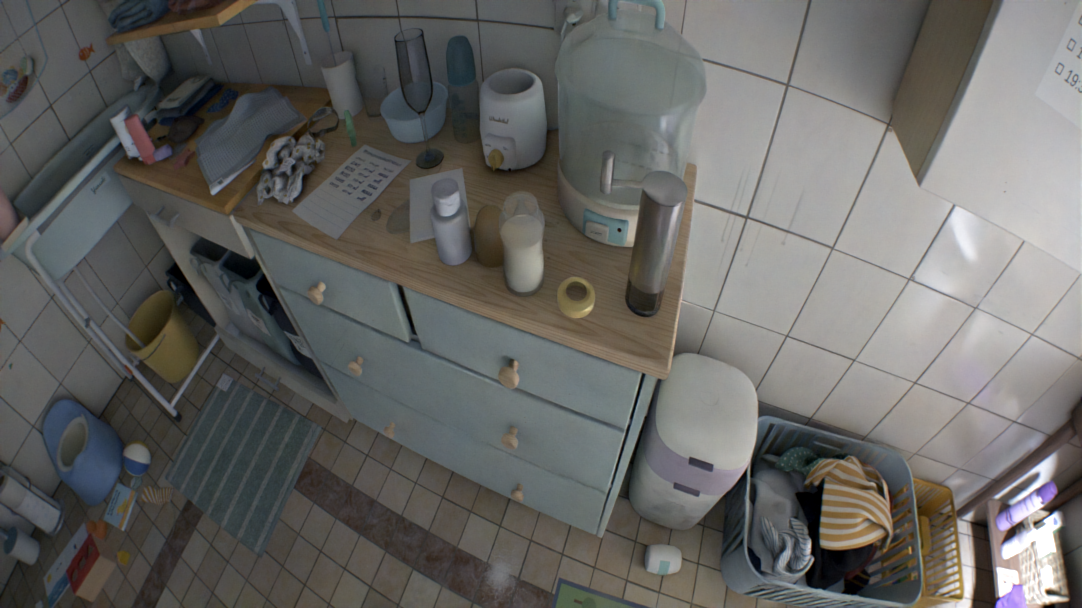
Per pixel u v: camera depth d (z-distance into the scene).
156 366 1.418
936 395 0.849
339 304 0.815
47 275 0.882
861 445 1.037
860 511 0.823
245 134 0.912
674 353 1.168
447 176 0.777
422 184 0.767
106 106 1.224
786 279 0.867
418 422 1.054
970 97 0.355
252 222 0.751
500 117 0.713
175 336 1.449
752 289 0.925
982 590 0.930
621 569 1.156
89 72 1.114
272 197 0.786
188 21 0.670
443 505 1.279
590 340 0.573
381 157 0.833
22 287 1.008
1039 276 0.546
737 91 0.675
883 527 0.882
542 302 0.611
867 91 0.565
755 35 0.603
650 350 0.560
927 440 0.949
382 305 0.742
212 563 1.134
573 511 1.030
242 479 1.301
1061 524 0.697
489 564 1.179
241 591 1.096
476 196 0.748
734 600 1.076
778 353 1.009
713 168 0.788
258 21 0.963
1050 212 0.357
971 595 0.932
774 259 0.851
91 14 1.049
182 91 1.059
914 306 0.747
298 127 0.920
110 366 1.452
